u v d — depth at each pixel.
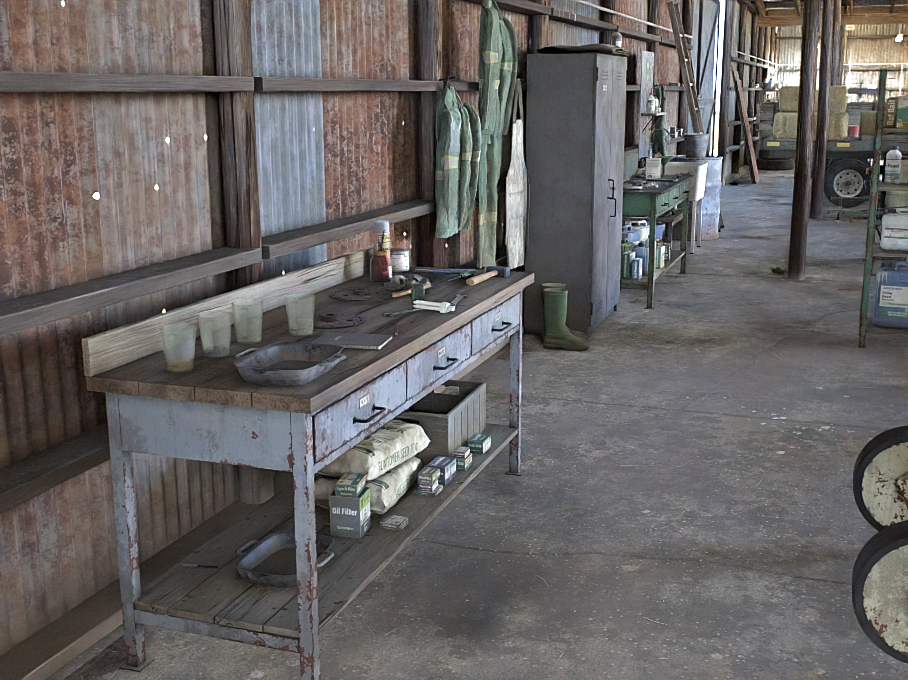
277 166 4.324
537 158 7.006
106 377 2.851
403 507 3.699
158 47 3.529
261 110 4.194
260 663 3.088
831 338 7.103
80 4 3.166
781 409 5.527
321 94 4.623
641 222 9.065
